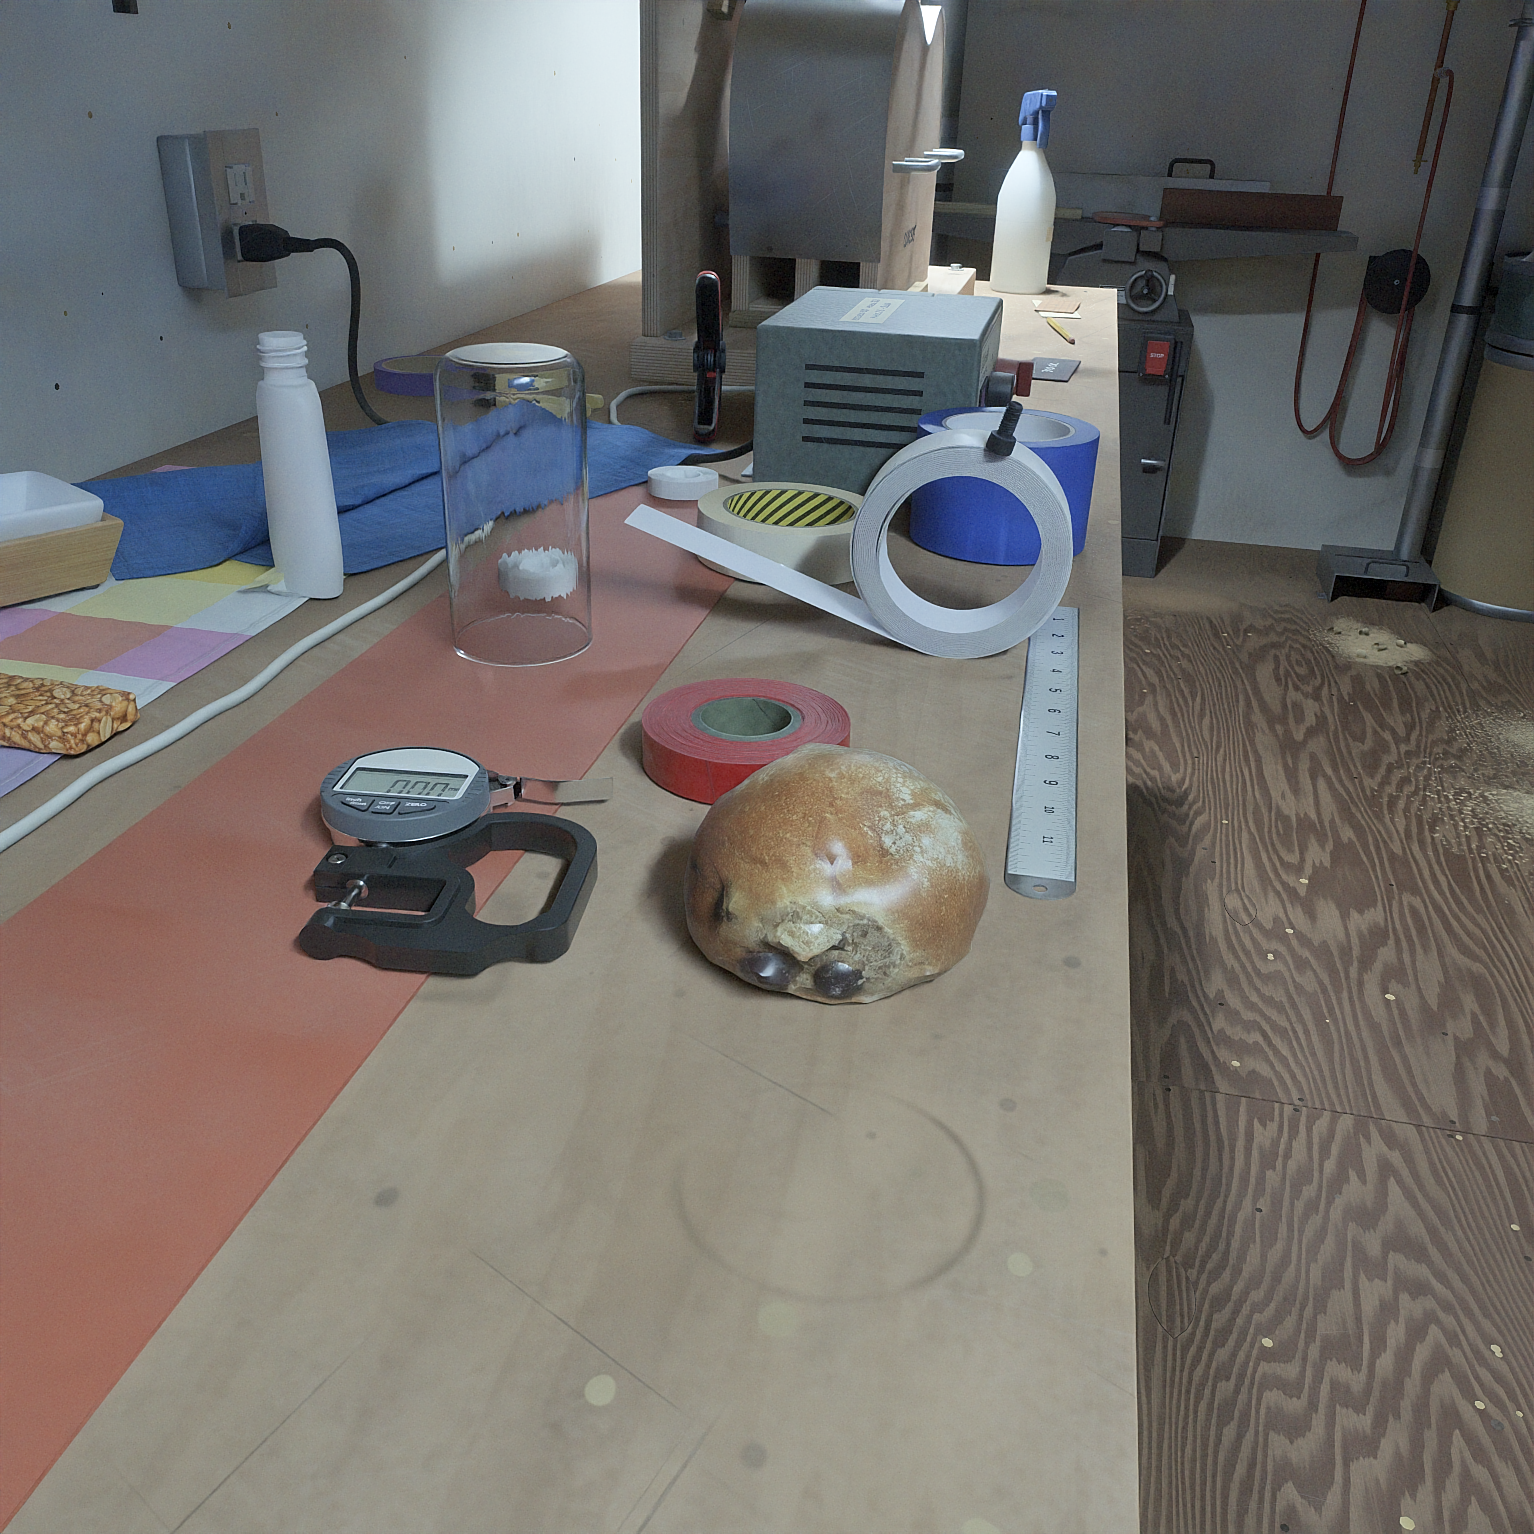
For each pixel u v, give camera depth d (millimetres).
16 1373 306
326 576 743
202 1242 342
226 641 695
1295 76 3437
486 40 1506
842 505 854
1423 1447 1316
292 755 583
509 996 439
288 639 705
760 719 605
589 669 677
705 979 450
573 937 464
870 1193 366
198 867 500
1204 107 3508
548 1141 380
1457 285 3311
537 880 502
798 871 424
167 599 746
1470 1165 1666
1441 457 3461
